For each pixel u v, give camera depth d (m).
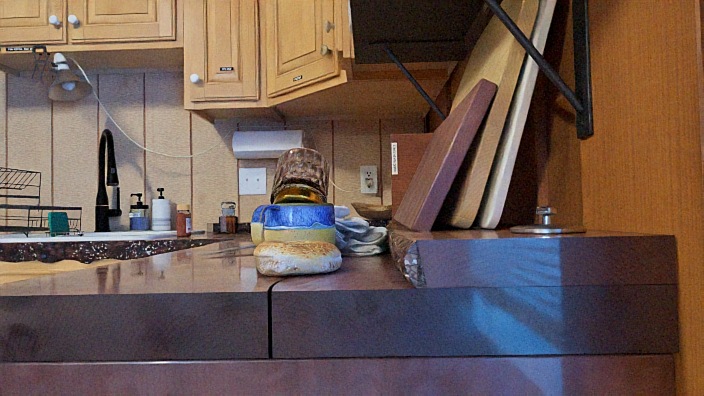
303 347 0.404
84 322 0.410
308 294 0.405
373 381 0.405
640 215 0.450
